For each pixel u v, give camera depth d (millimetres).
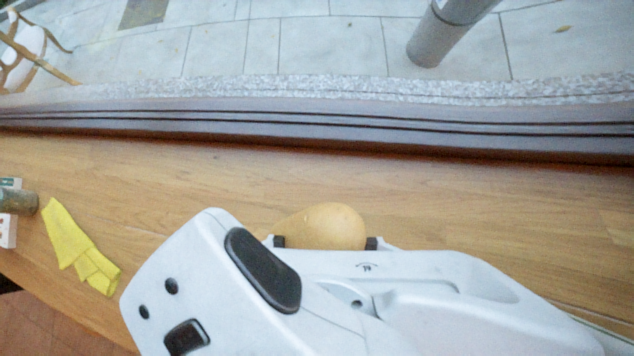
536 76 924
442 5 795
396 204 355
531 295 89
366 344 57
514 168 304
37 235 596
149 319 82
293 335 55
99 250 517
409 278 115
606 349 205
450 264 118
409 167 361
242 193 447
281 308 61
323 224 192
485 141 285
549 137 265
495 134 283
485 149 284
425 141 316
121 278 483
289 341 54
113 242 510
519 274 278
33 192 622
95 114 537
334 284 110
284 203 419
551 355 73
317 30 1359
